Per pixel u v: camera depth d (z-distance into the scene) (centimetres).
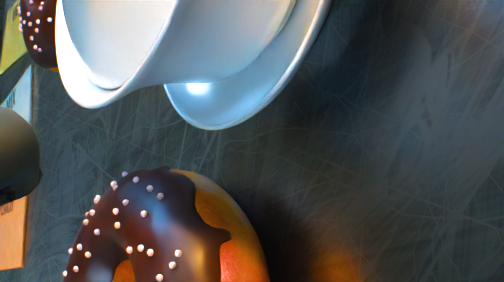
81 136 38.1
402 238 18.7
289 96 23.7
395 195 19.2
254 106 21.3
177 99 25.1
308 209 22.1
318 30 19.6
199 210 21.9
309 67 23.1
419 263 18.1
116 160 34.0
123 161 33.3
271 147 24.1
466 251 17.0
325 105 22.1
